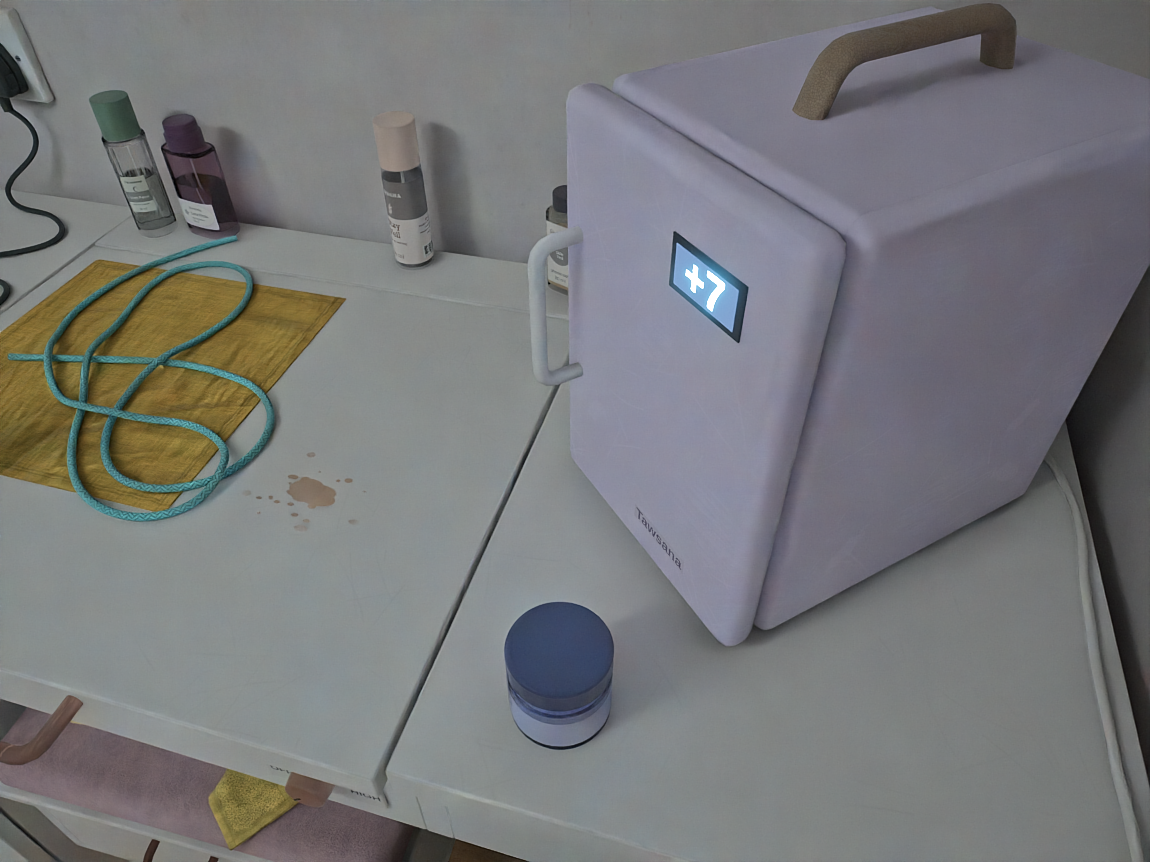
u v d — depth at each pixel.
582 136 0.392
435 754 0.422
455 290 0.736
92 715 0.546
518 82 0.677
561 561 0.512
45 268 0.775
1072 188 0.334
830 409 0.348
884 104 0.367
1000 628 0.471
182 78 0.765
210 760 0.539
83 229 0.829
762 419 0.340
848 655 0.460
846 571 0.461
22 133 0.865
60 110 0.831
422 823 0.504
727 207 0.313
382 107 0.727
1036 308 0.382
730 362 0.345
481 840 0.494
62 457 0.586
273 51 0.721
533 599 0.491
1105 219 0.363
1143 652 0.473
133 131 0.751
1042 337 0.403
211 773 0.732
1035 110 0.360
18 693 0.560
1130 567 0.507
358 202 0.802
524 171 0.729
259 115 0.768
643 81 0.392
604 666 0.394
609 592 0.494
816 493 0.386
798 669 0.454
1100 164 0.335
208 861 0.730
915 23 0.358
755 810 0.399
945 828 0.391
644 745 0.424
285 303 0.724
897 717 0.433
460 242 0.799
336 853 0.685
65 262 0.783
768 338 0.317
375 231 0.819
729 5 0.594
